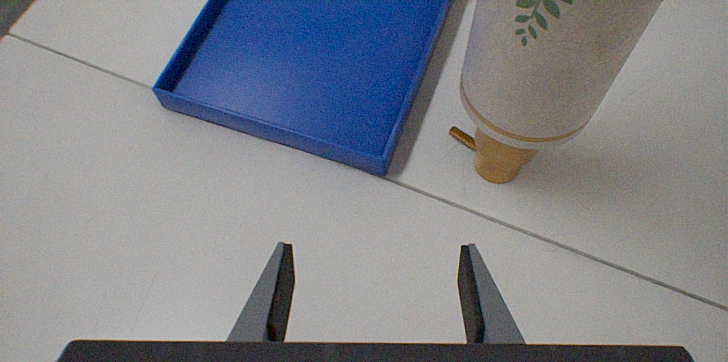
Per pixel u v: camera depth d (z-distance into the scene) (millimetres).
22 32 340
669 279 263
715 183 283
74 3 349
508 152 251
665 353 93
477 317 133
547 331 254
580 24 160
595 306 258
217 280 268
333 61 313
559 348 94
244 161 296
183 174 294
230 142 302
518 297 261
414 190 290
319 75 309
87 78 323
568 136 219
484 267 147
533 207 280
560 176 287
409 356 93
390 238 275
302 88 306
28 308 265
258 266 271
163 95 297
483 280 142
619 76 314
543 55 175
